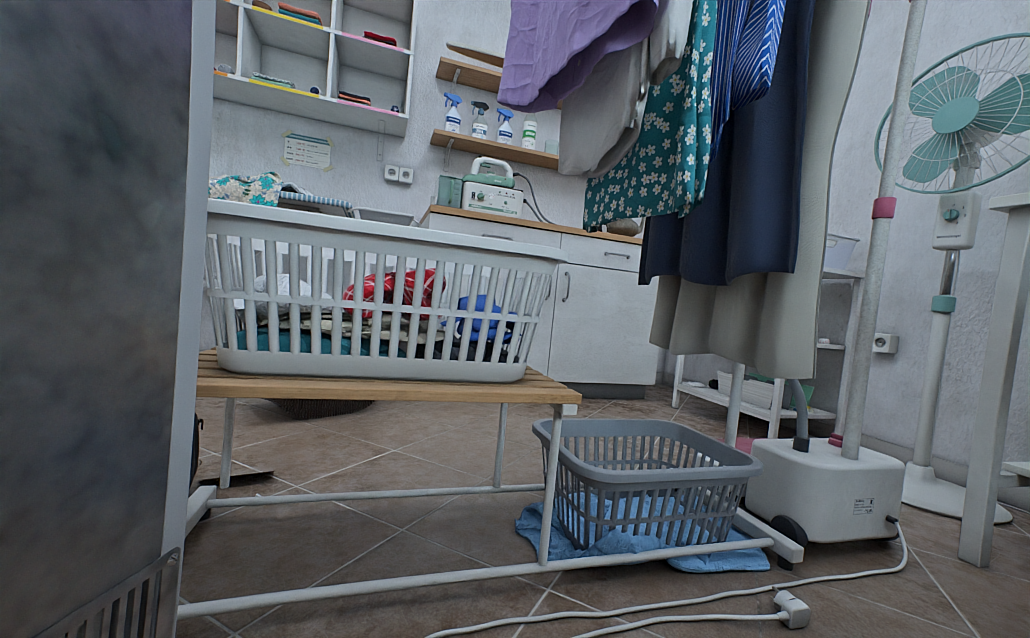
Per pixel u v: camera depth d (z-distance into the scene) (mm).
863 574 880
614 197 950
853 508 942
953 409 1532
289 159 2219
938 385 1372
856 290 1796
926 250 1638
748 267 800
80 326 268
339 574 726
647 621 677
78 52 256
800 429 995
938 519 1208
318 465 1142
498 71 2520
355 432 1423
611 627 656
